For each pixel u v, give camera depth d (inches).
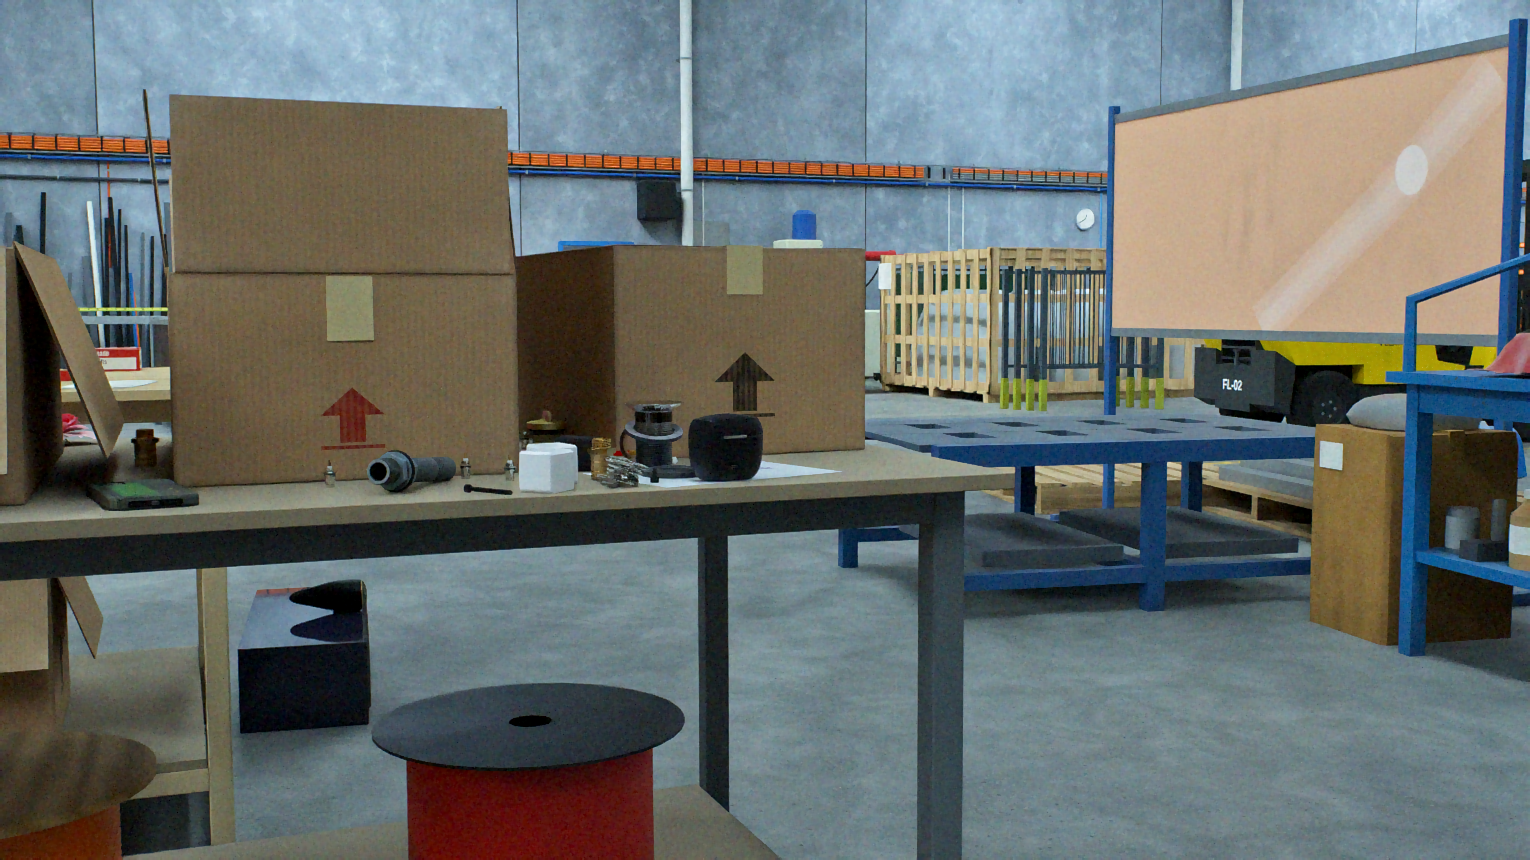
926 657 67.64
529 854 71.36
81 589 114.97
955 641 67.39
